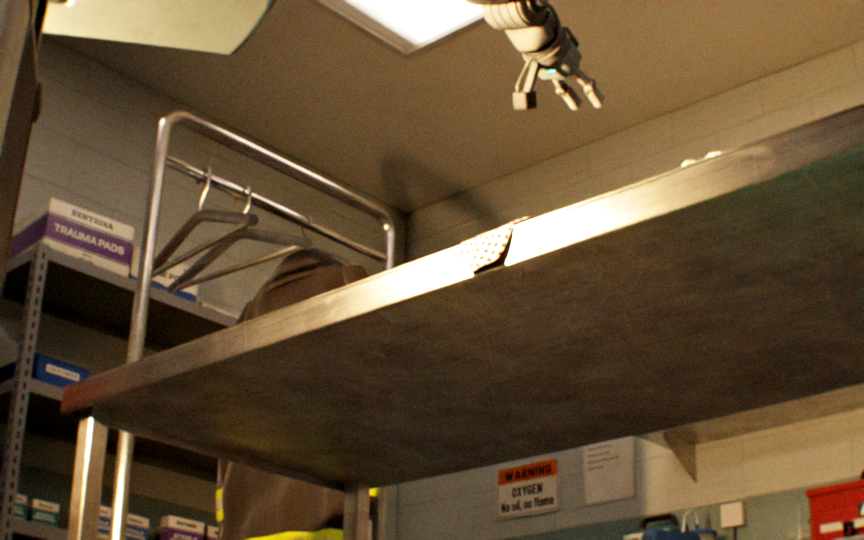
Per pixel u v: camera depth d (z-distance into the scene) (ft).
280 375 5.715
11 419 11.194
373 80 15.129
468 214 17.623
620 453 14.473
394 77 15.055
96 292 12.982
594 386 5.755
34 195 13.590
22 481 12.538
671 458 13.975
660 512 13.846
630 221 4.029
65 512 12.843
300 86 15.288
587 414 6.174
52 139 13.970
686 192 3.903
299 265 9.227
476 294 4.744
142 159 14.948
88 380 6.157
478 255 4.404
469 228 17.517
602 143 16.252
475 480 15.954
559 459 15.084
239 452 7.043
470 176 17.412
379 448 6.860
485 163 17.046
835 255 4.323
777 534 12.699
